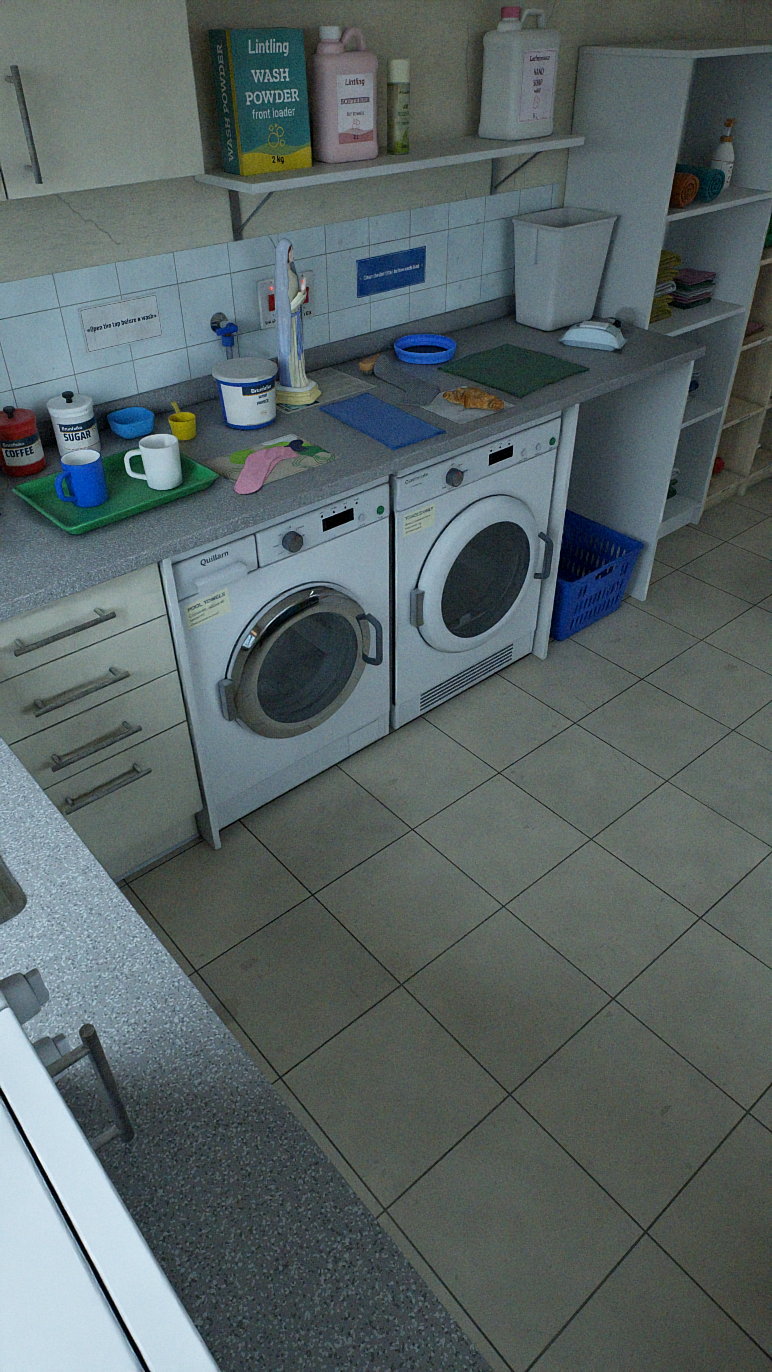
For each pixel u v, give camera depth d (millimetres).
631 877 2223
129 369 2166
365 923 2121
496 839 2326
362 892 2194
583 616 3023
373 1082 1812
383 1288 735
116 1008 939
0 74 1460
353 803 2434
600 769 2531
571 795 2451
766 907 2148
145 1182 802
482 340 2707
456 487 2298
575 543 3244
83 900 1051
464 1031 1899
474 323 2823
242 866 2262
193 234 2115
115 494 1893
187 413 2138
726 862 2259
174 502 1867
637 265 2745
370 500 2115
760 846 2300
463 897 2179
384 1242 762
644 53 2465
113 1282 505
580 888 2198
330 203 2314
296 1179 802
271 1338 708
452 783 2492
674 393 2778
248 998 1966
